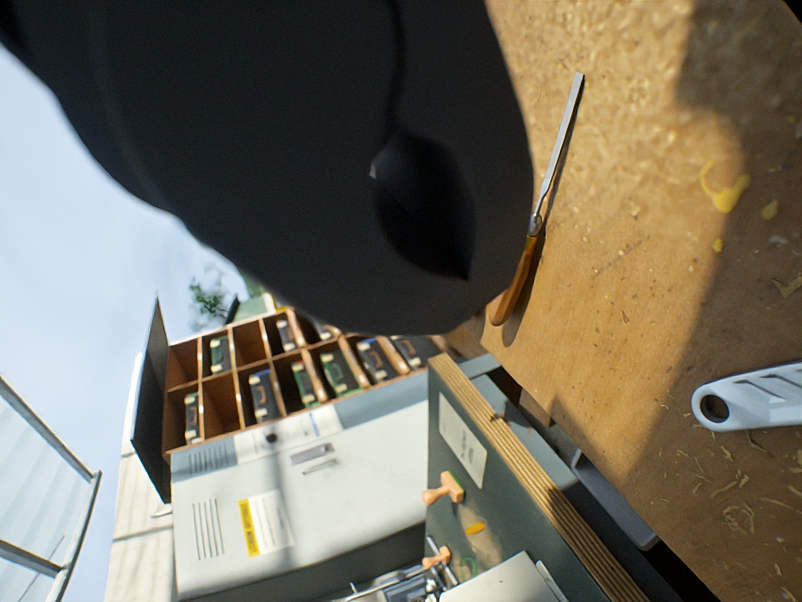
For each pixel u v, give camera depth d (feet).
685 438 0.583
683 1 0.391
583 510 1.440
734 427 0.461
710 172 0.431
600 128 0.590
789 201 0.359
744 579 0.516
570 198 0.729
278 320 9.728
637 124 0.515
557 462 1.666
